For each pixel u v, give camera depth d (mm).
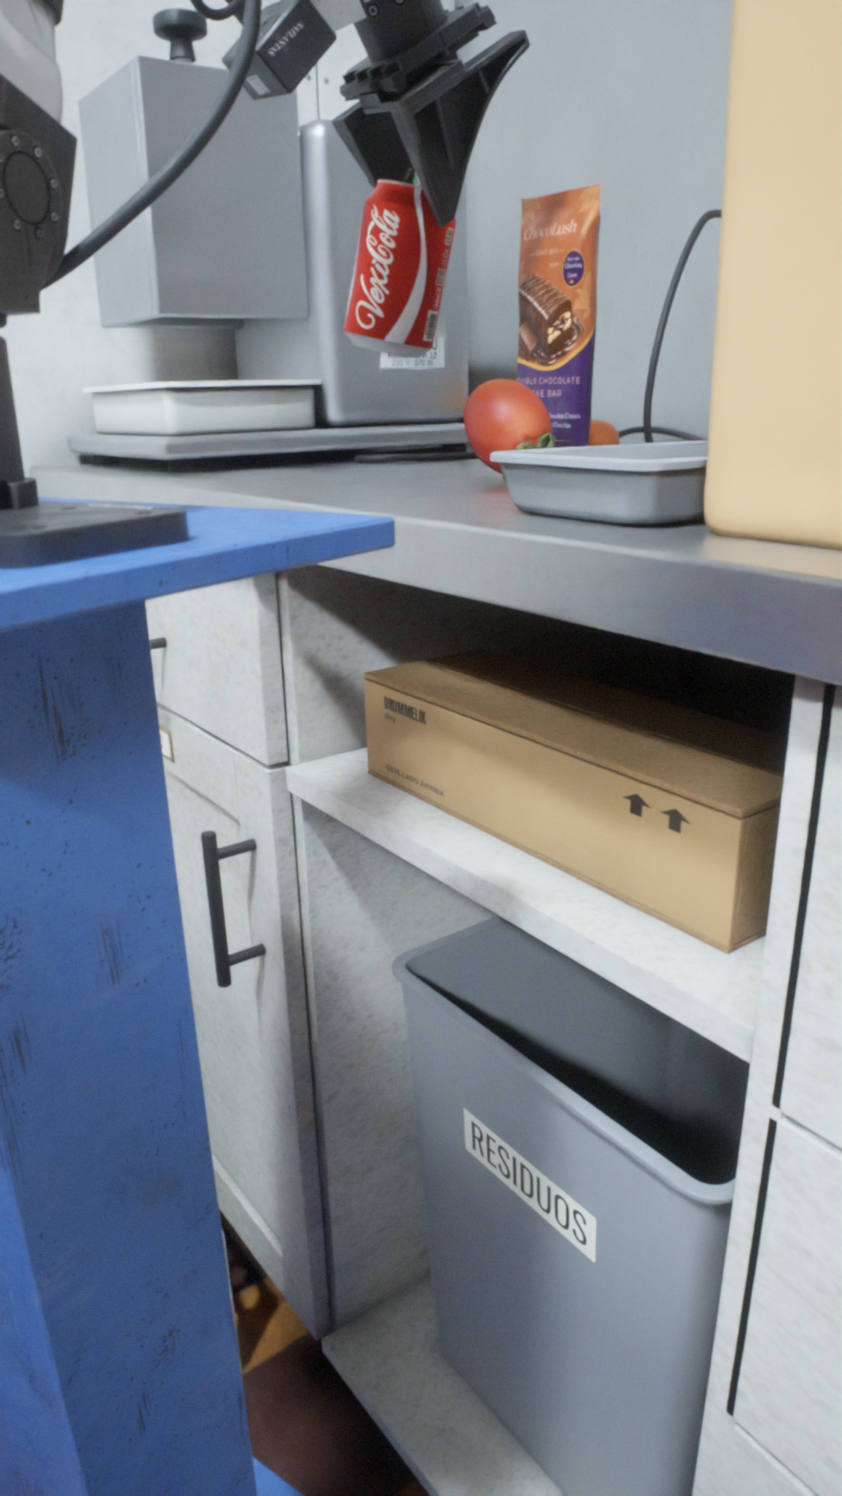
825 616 325
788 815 378
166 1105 440
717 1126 1018
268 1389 1016
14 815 350
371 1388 891
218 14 542
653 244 1016
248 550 325
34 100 333
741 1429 479
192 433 873
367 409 967
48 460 1032
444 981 824
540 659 869
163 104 804
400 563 515
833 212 345
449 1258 846
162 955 422
